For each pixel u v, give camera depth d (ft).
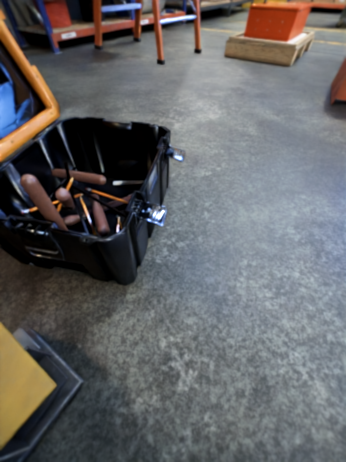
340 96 3.921
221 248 1.897
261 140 3.147
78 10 8.165
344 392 1.244
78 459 1.067
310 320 1.503
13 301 1.581
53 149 2.020
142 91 4.452
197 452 1.085
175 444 1.103
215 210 2.204
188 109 3.864
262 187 2.447
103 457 1.072
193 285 1.669
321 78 5.075
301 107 3.947
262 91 4.485
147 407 1.197
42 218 1.986
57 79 4.937
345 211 2.203
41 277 1.708
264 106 3.969
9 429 0.839
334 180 2.537
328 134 3.276
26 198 1.777
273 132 3.310
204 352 1.373
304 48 6.230
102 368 1.314
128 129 2.054
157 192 1.875
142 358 1.350
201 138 3.178
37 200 1.265
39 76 1.875
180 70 5.450
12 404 0.891
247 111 3.819
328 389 1.253
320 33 9.089
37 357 1.154
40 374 0.971
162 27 9.943
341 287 1.664
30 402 0.900
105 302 1.579
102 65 5.719
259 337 1.431
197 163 2.754
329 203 2.280
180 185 2.464
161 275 1.724
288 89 4.571
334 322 1.495
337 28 9.987
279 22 5.567
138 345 1.397
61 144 2.113
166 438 1.117
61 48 7.015
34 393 0.922
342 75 4.016
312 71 5.446
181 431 1.134
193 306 1.563
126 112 3.768
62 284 1.670
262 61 5.998
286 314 1.529
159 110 3.830
